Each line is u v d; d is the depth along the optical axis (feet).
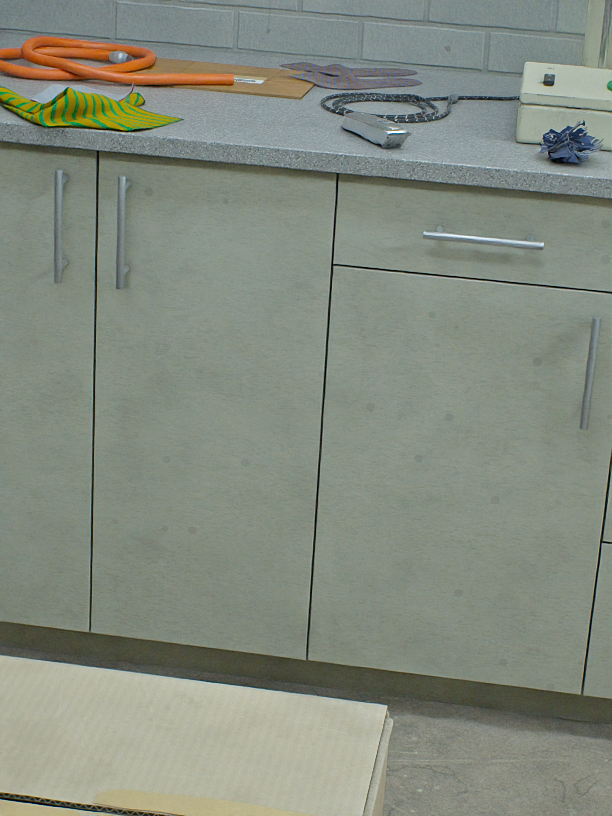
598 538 9.002
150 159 8.678
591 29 9.199
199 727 4.703
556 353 8.704
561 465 8.898
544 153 8.683
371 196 8.575
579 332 8.650
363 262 8.694
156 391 9.092
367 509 9.139
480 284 8.643
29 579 9.578
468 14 10.366
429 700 9.706
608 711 9.565
